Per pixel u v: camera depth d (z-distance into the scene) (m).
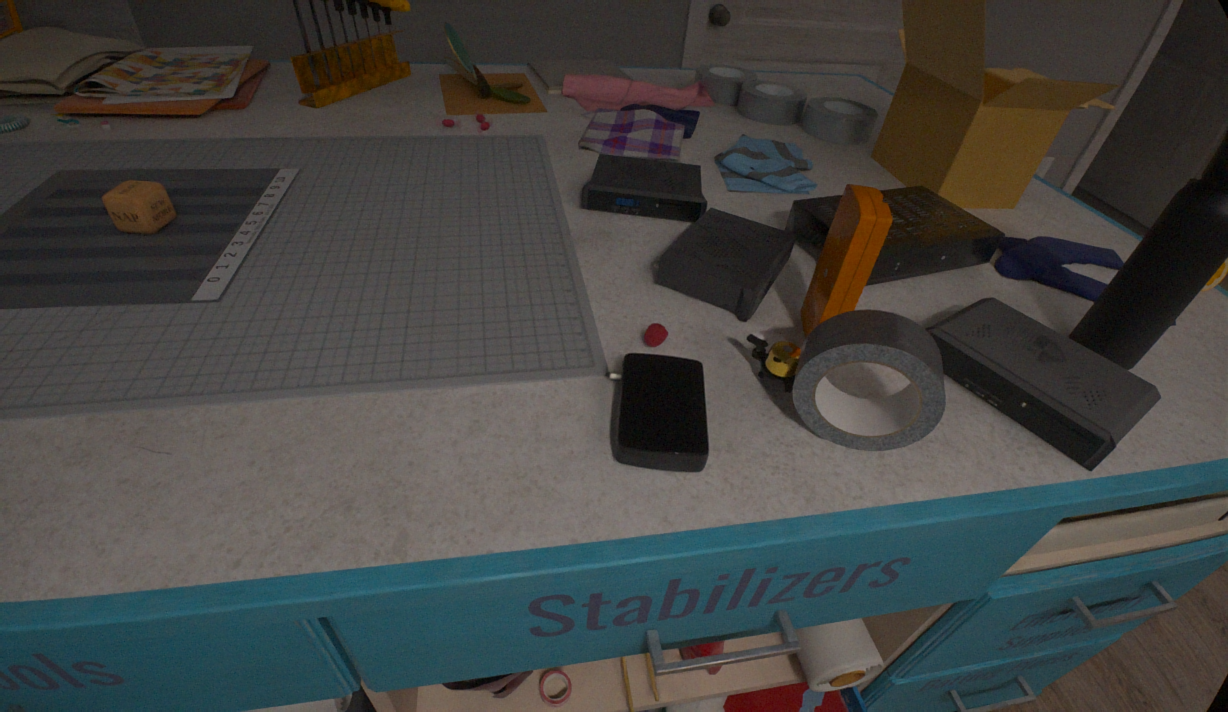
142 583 0.354
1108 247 0.811
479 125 1.005
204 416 0.462
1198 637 1.273
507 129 0.998
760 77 1.385
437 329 0.562
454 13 1.700
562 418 0.488
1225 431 0.529
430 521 0.404
